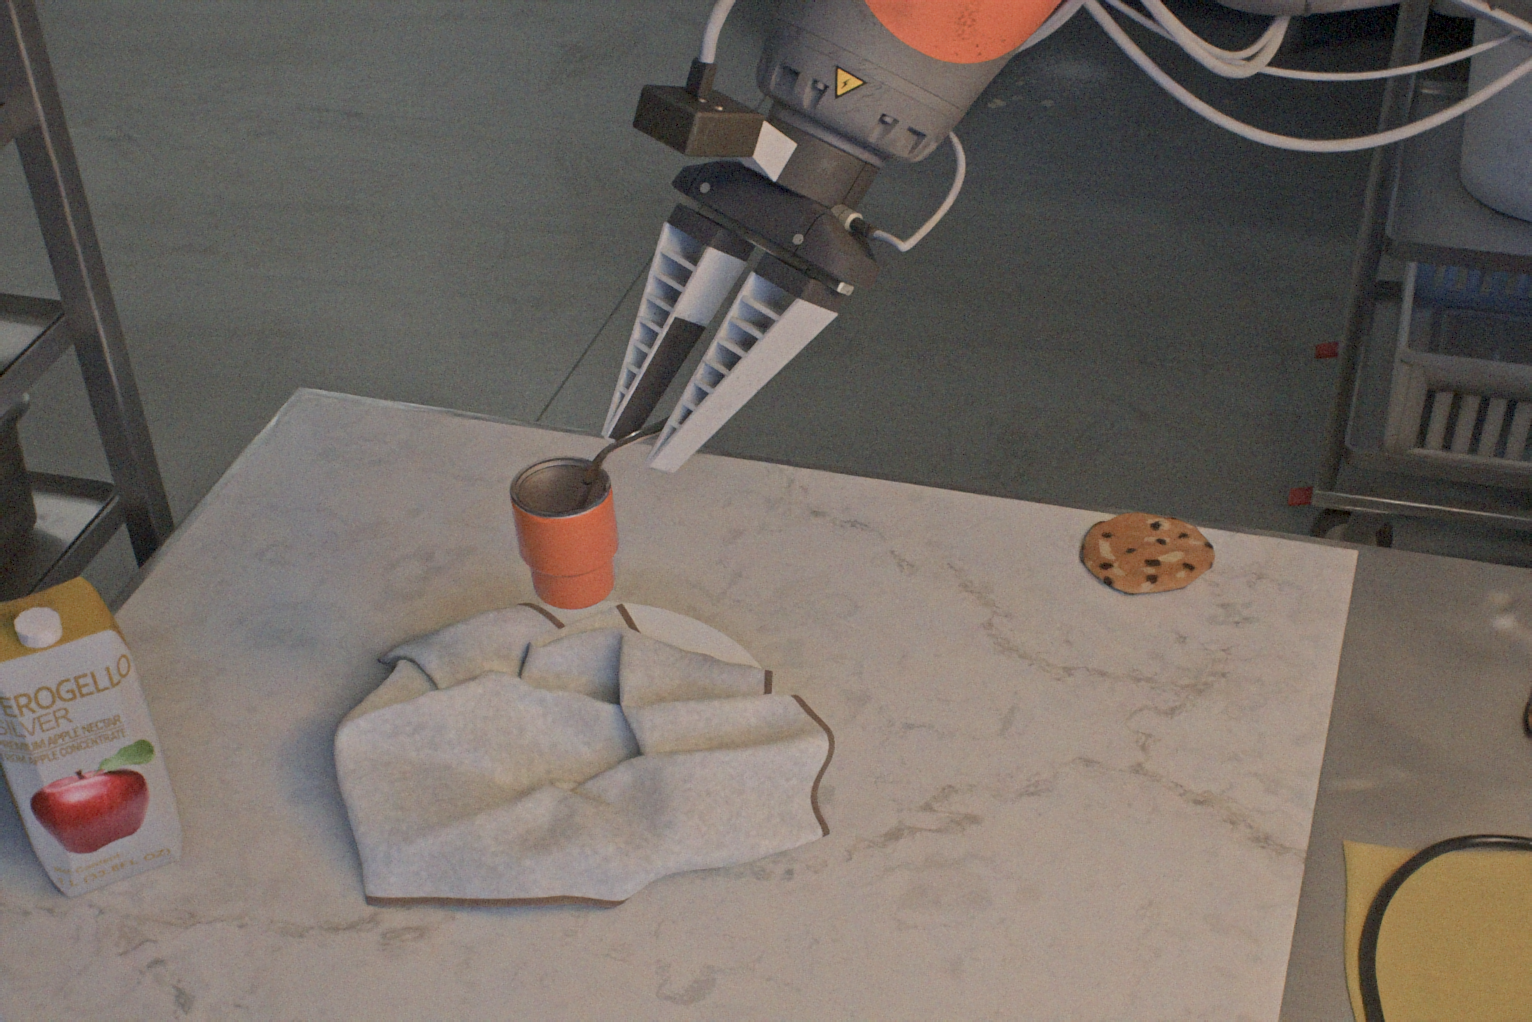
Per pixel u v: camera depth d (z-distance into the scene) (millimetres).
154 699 1356
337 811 1277
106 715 1148
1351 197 3604
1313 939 1194
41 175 1421
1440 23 4132
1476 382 2591
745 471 1541
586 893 1200
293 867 1242
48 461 3042
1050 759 1306
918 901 1217
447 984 1172
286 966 1183
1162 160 3711
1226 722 1331
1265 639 1392
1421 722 1331
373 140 3793
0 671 1105
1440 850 1235
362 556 1468
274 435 1581
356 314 3342
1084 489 2970
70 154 1427
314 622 1413
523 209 3596
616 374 3204
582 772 1291
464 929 1203
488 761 1265
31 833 1186
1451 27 4118
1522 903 1212
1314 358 3222
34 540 1595
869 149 1076
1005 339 3270
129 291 3401
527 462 1552
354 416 1599
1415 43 2315
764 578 1446
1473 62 2515
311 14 4207
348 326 3315
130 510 1611
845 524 1491
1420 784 1288
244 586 1444
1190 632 1398
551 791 1230
